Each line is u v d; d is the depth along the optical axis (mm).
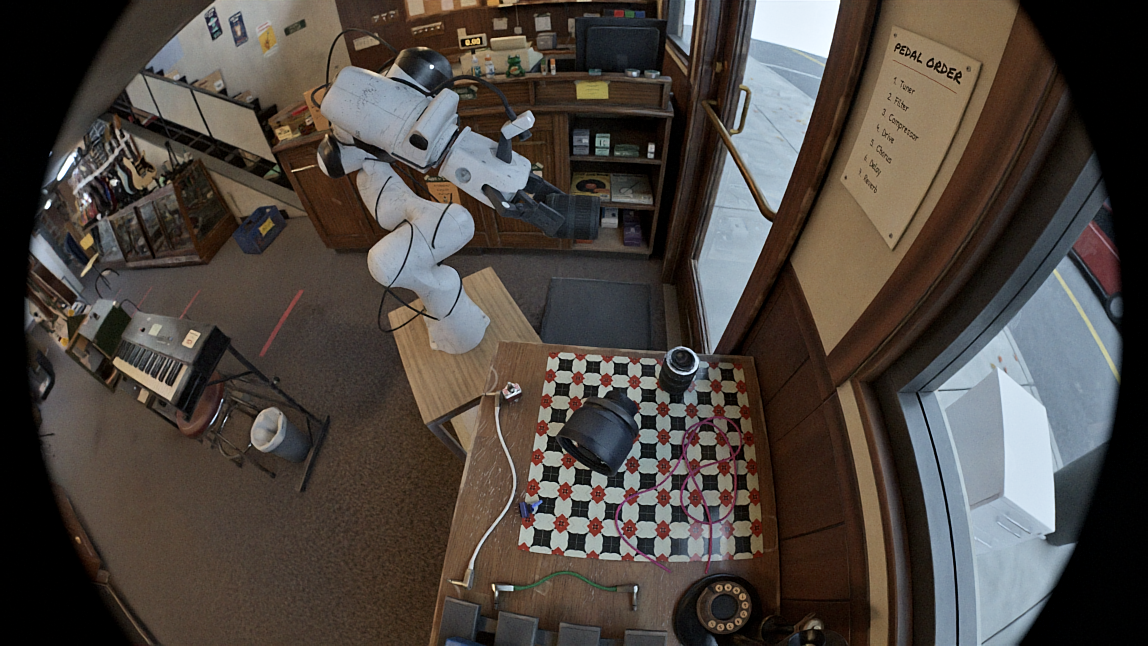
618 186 1804
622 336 1709
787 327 557
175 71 2013
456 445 979
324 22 2215
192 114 1793
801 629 261
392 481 1282
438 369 918
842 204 391
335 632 857
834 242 417
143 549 790
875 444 304
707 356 696
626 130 1740
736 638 326
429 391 877
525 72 1254
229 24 1894
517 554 480
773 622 331
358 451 1356
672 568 457
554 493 540
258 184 2390
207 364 749
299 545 1063
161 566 779
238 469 1236
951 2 116
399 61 387
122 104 1478
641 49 1246
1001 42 87
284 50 2361
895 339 292
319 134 1444
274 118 2617
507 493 542
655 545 481
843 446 361
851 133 348
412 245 670
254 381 1116
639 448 584
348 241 2062
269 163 2619
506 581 452
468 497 536
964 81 143
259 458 1289
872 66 271
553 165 1587
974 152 155
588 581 449
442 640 366
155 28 752
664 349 1661
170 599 686
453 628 378
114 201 1826
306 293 1991
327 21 2214
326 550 1069
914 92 213
